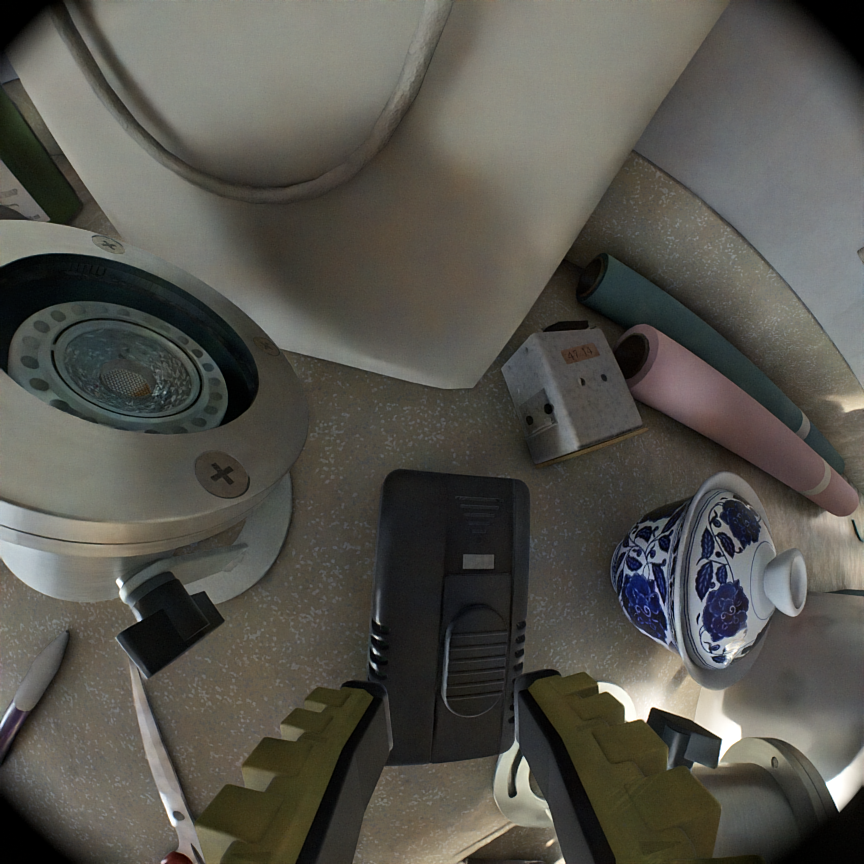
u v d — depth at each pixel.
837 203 0.083
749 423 0.156
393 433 0.146
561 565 0.141
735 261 0.151
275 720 0.093
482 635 0.091
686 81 0.084
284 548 0.119
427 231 0.070
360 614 0.117
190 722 0.083
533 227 0.063
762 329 0.184
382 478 0.138
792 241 0.123
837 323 0.144
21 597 0.074
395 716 0.079
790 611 0.058
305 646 0.108
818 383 0.191
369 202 0.064
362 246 0.078
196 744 0.079
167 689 0.085
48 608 0.079
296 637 0.108
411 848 0.077
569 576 0.140
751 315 0.180
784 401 0.189
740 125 0.088
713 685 0.070
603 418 0.126
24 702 0.052
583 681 0.054
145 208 0.065
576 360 0.133
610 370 0.137
